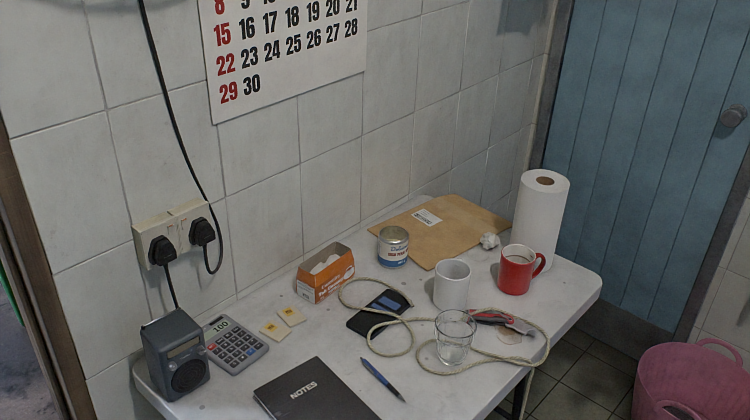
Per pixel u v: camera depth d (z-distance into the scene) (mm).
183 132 1143
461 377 1256
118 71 1004
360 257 1577
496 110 2003
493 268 1556
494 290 1485
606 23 1904
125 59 1005
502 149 2144
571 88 2064
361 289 1474
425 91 1666
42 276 1048
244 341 1301
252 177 1315
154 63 1046
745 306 1973
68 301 1099
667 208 2003
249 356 1269
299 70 1289
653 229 2063
